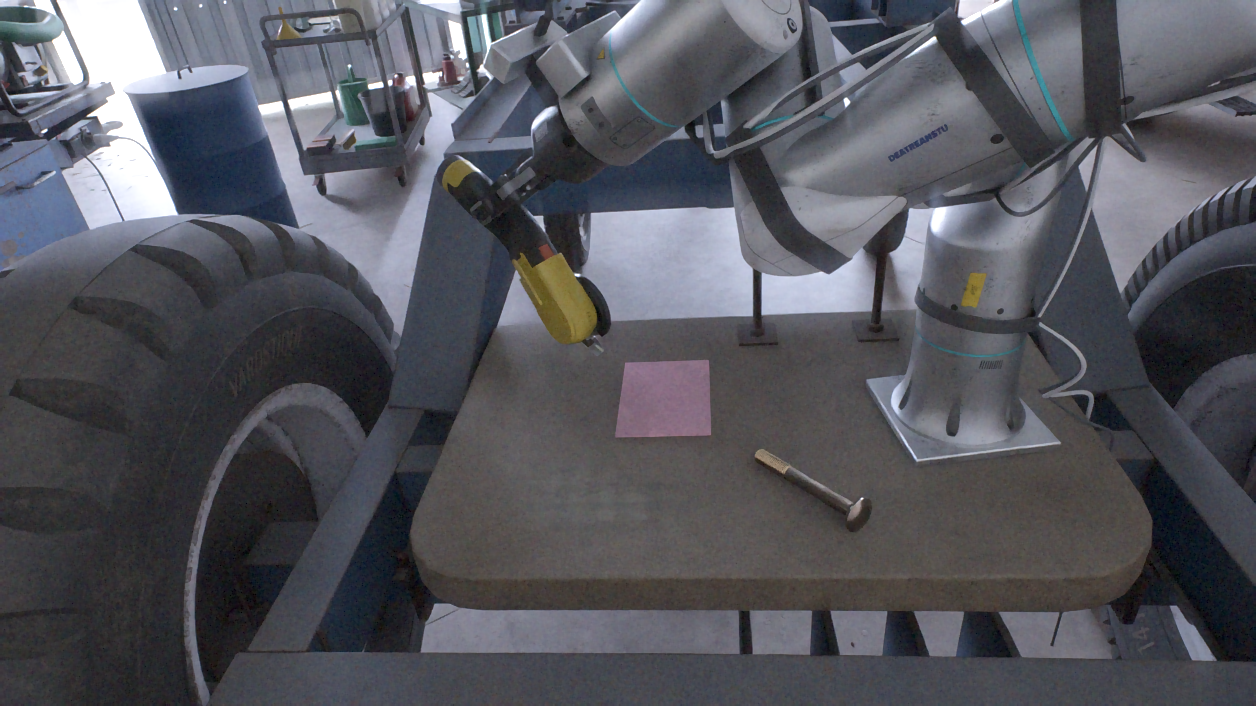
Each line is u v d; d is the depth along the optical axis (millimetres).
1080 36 465
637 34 598
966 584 810
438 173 850
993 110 497
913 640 977
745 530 885
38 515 761
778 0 572
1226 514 921
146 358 867
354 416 1401
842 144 557
